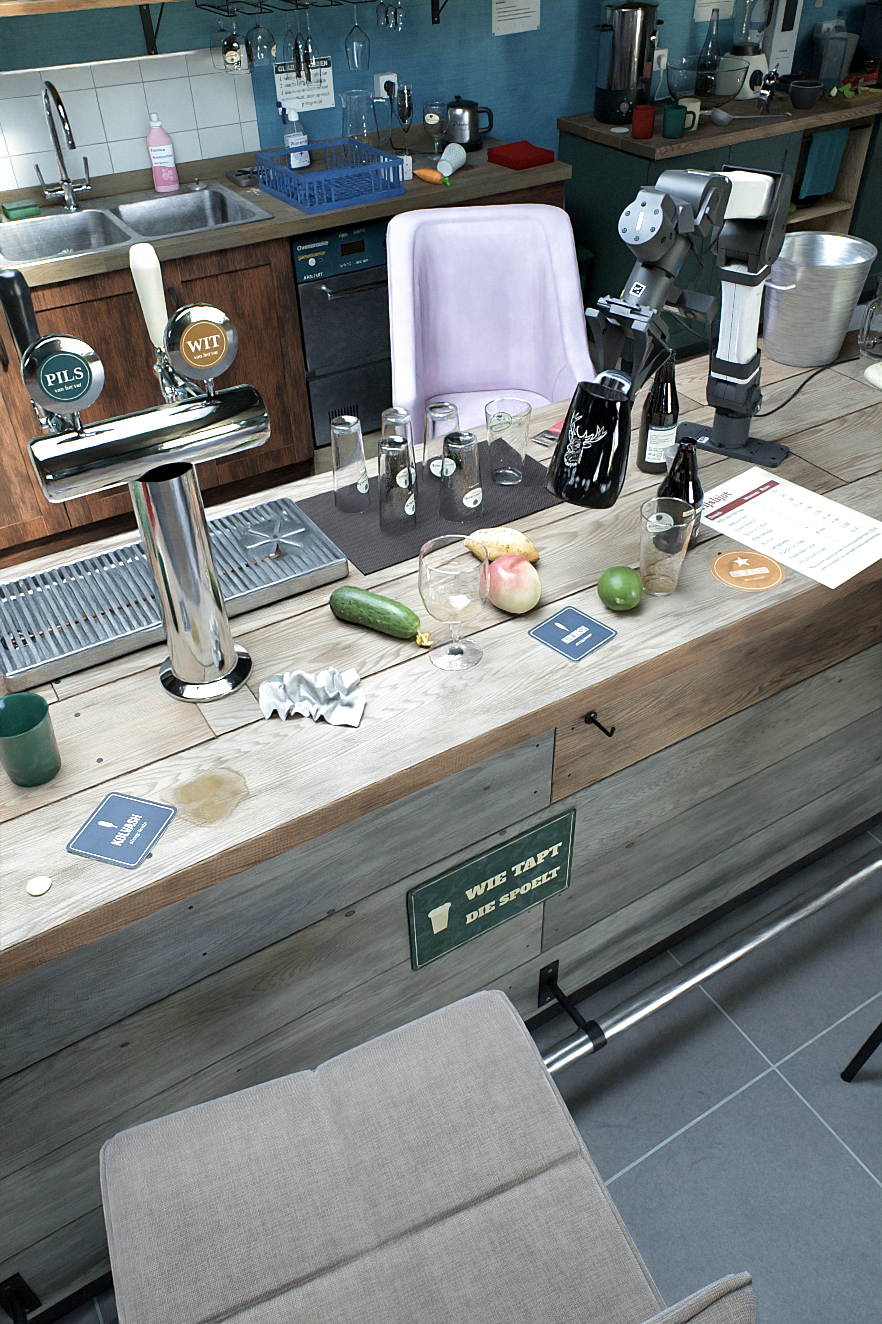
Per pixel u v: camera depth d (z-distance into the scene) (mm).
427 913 1491
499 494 1684
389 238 2772
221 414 1131
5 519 3106
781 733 1787
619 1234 1019
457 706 1290
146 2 2811
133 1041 1295
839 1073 1891
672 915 1963
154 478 1203
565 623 1414
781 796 1933
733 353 1637
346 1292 991
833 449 1785
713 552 1546
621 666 1343
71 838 1135
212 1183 1056
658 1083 1882
